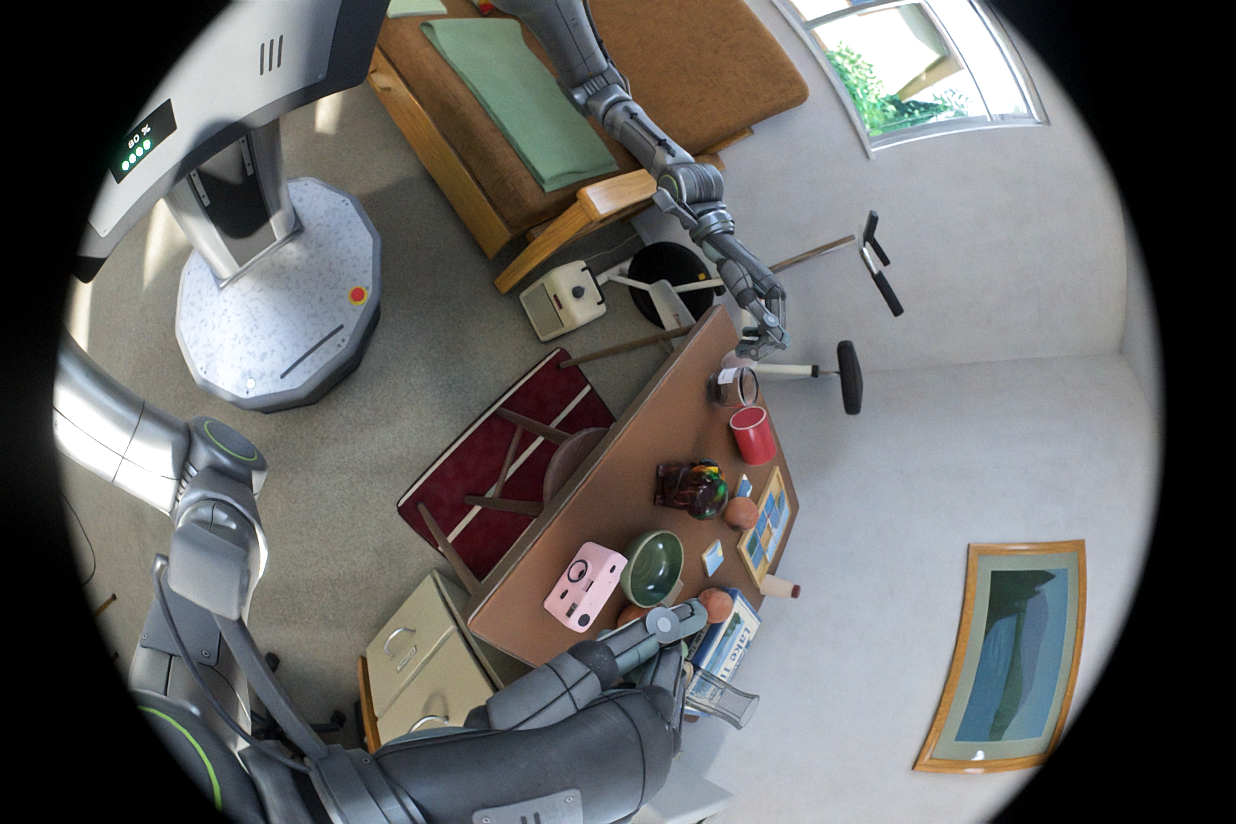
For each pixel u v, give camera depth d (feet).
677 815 0.736
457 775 0.180
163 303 0.970
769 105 2.070
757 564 2.419
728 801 1.072
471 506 3.233
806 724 1.576
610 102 1.311
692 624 0.493
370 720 1.445
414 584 2.761
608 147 2.893
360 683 1.843
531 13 0.627
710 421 2.054
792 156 2.933
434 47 1.552
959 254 2.240
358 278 1.914
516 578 1.179
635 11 1.721
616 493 1.528
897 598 1.910
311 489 2.204
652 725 0.304
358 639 2.253
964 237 2.063
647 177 2.407
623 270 4.523
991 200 1.487
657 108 2.491
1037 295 1.537
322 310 1.746
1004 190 1.256
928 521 2.174
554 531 1.305
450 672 1.563
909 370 3.631
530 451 3.721
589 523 1.421
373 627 2.390
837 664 1.843
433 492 2.981
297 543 2.037
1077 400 1.094
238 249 1.066
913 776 0.607
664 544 1.597
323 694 1.790
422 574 2.832
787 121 2.632
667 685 0.385
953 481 2.206
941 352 3.147
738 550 2.270
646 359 5.054
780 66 1.718
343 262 1.822
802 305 4.290
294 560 1.985
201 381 1.085
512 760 0.217
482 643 1.887
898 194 2.389
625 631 0.461
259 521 0.499
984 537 1.589
